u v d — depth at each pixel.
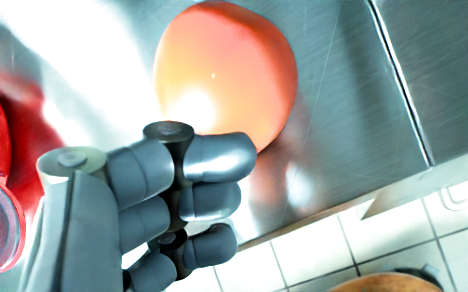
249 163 0.077
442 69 0.149
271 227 0.184
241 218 0.190
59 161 0.062
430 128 0.153
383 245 0.970
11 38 0.233
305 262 1.054
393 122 0.158
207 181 0.081
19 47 0.232
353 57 0.161
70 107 0.222
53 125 0.229
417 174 0.158
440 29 0.148
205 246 0.096
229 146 0.075
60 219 0.054
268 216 0.184
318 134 0.170
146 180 0.071
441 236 0.917
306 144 0.173
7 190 0.207
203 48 0.131
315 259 1.042
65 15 0.215
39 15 0.223
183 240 0.097
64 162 0.062
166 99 0.144
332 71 0.165
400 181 0.161
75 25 0.214
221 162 0.076
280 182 0.180
